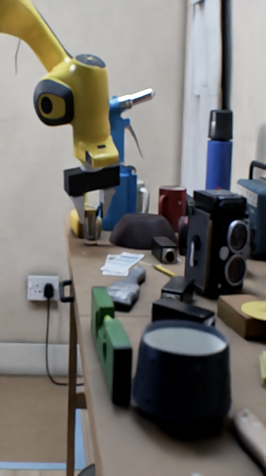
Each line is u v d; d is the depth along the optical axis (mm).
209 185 1681
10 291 2799
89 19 2614
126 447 570
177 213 1573
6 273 2785
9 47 2627
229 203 1008
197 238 1044
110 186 1376
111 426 608
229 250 1009
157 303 880
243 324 851
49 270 2787
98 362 763
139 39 2631
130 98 1551
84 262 1255
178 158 2716
